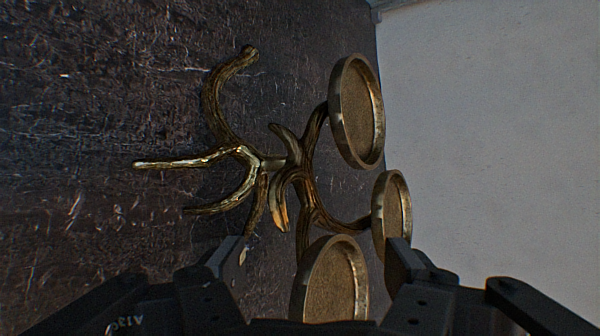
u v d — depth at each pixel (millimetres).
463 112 699
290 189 464
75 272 238
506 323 98
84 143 250
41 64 230
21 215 215
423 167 742
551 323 82
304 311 225
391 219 409
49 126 231
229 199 308
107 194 261
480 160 684
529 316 85
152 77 301
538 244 633
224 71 358
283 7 481
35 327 82
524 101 644
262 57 433
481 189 686
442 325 73
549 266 623
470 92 696
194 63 341
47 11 234
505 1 657
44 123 229
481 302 102
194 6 346
